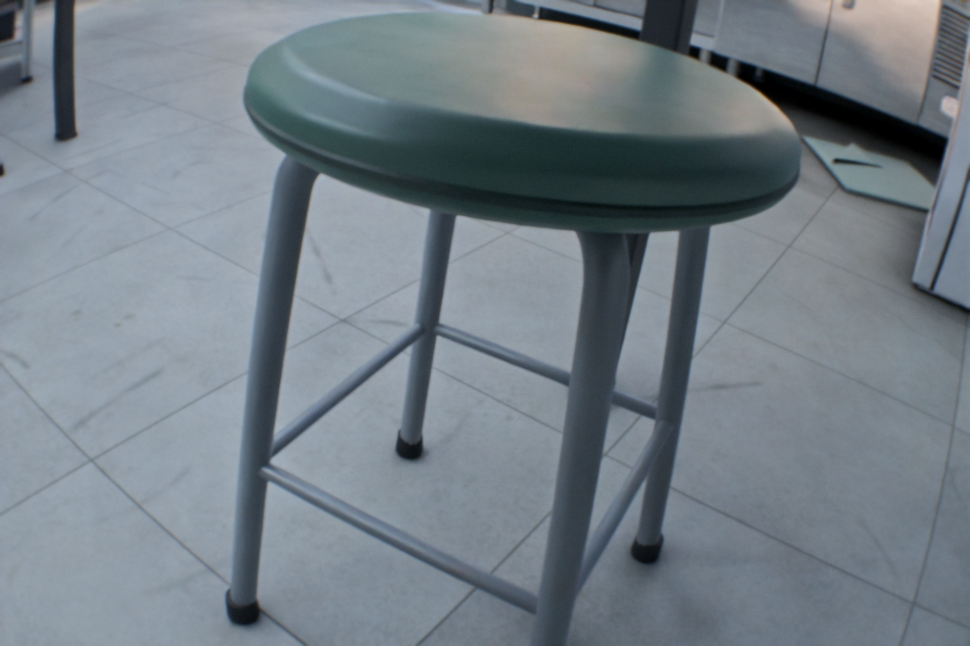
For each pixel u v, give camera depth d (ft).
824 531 2.626
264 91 1.207
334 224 4.256
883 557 2.520
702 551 2.506
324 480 2.599
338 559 2.315
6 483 2.309
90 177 4.518
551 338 3.525
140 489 2.425
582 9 8.871
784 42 7.501
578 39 1.699
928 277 4.446
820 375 3.527
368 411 2.940
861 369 3.620
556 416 3.050
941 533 2.636
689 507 2.685
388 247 4.092
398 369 3.191
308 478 2.596
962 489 2.876
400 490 2.607
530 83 1.284
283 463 2.641
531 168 1.027
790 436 3.097
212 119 5.606
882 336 3.943
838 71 7.281
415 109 1.078
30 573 2.020
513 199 1.040
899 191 6.169
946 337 4.048
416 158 1.045
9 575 1.986
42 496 2.302
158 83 6.393
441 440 2.851
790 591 2.370
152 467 2.522
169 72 6.728
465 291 3.792
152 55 7.300
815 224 5.217
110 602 2.013
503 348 2.304
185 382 2.939
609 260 1.199
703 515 2.656
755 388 3.372
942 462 3.031
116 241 3.838
